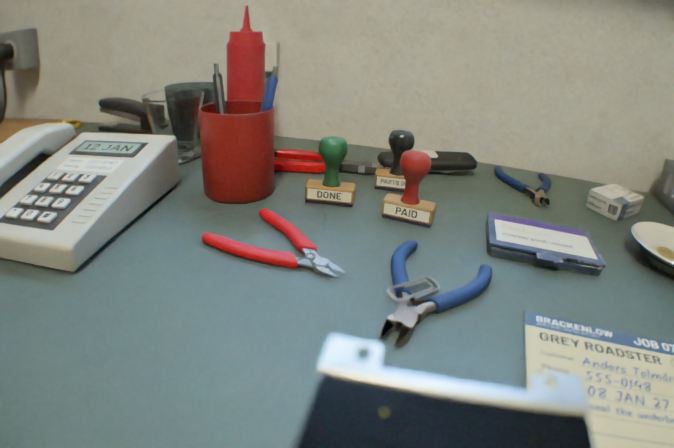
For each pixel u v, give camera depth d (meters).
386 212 0.418
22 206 0.326
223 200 0.430
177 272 0.314
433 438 0.106
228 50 0.515
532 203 0.487
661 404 0.205
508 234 0.374
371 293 0.307
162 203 0.425
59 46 0.709
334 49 0.612
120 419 0.190
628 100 0.536
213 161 0.413
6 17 0.702
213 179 0.423
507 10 0.528
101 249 0.336
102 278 0.298
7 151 0.359
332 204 0.443
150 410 0.198
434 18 0.558
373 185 0.502
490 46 0.557
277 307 0.285
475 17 0.544
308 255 0.337
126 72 0.705
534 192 0.494
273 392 0.218
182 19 0.638
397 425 0.110
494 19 0.538
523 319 0.285
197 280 0.307
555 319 0.282
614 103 0.544
